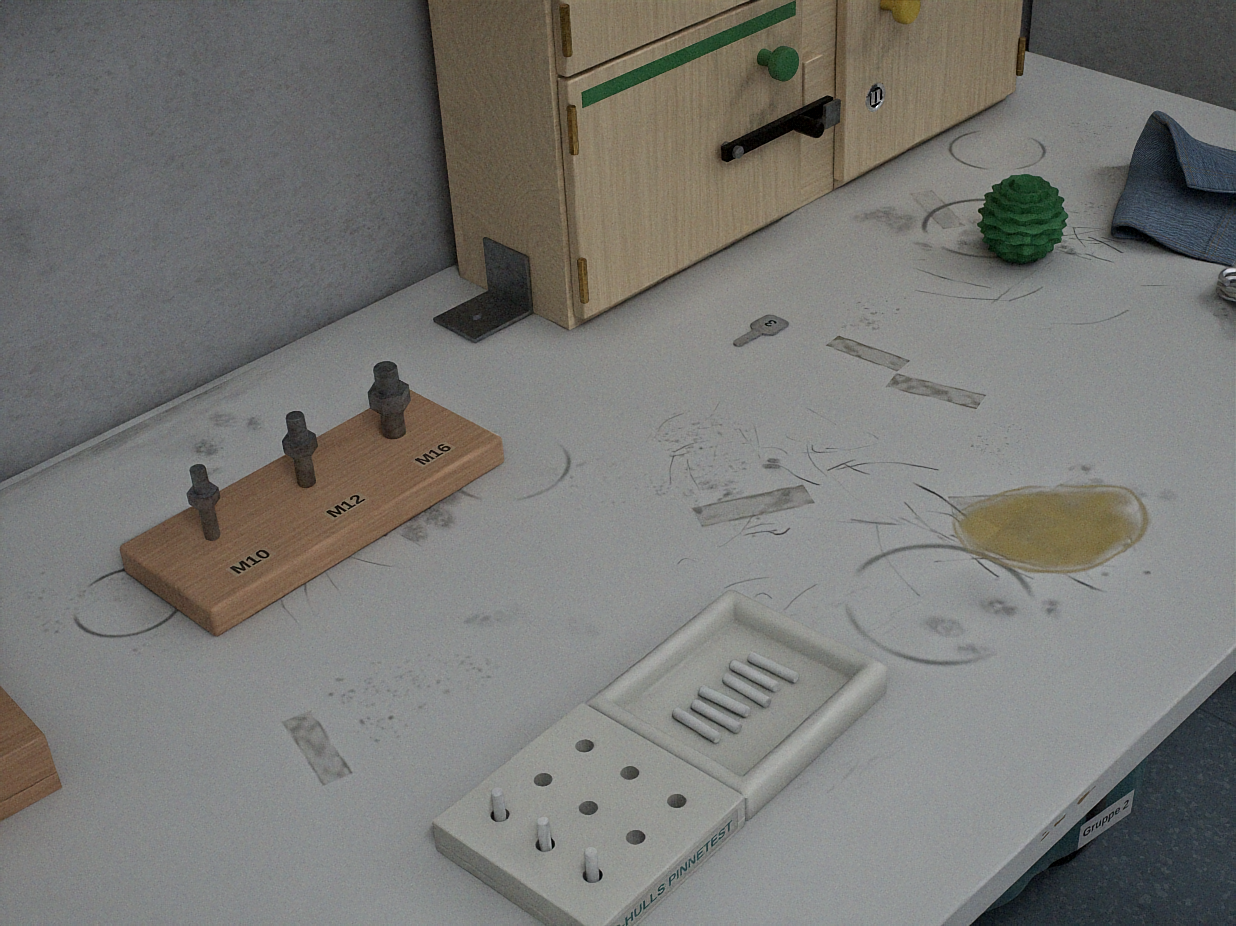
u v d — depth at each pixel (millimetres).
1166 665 999
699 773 917
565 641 1042
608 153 1274
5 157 1133
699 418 1230
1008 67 1607
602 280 1322
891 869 886
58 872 911
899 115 1514
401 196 1385
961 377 1257
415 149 1376
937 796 925
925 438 1197
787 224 1463
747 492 1156
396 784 952
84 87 1154
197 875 905
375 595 1086
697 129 1333
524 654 1034
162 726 998
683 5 1270
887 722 973
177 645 1056
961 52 1544
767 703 975
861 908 866
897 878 881
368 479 1151
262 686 1022
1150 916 1806
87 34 1141
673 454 1196
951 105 1565
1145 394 1228
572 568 1099
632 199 1311
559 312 1337
